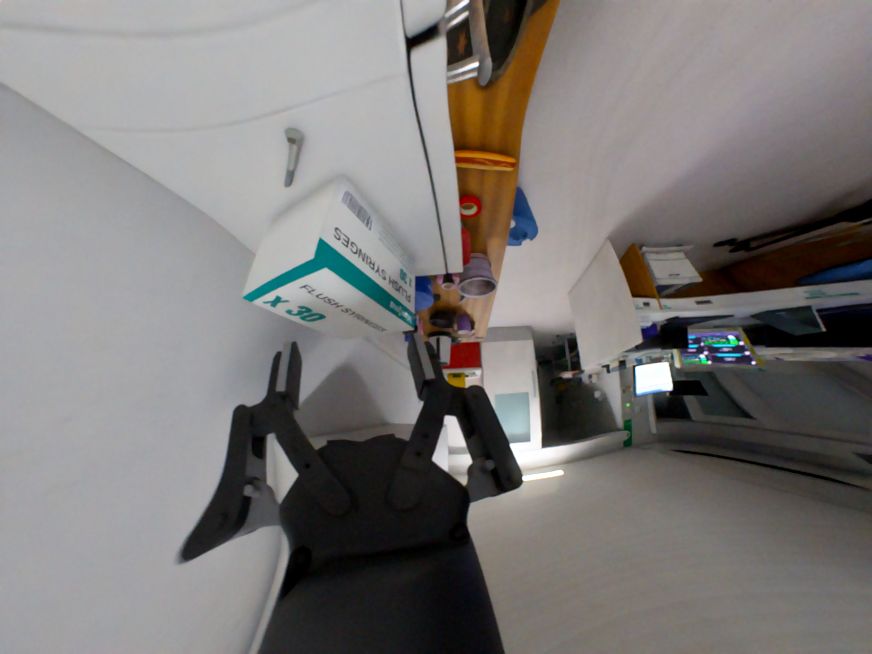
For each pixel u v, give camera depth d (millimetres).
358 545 63
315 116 140
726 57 769
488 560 1105
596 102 775
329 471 82
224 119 142
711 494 1711
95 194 193
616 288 1695
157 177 184
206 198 199
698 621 897
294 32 112
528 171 1197
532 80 259
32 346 167
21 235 171
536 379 3806
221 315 313
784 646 923
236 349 352
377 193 252
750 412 2957
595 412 4552
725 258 1784
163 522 215
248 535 289
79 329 177
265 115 139
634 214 1310
